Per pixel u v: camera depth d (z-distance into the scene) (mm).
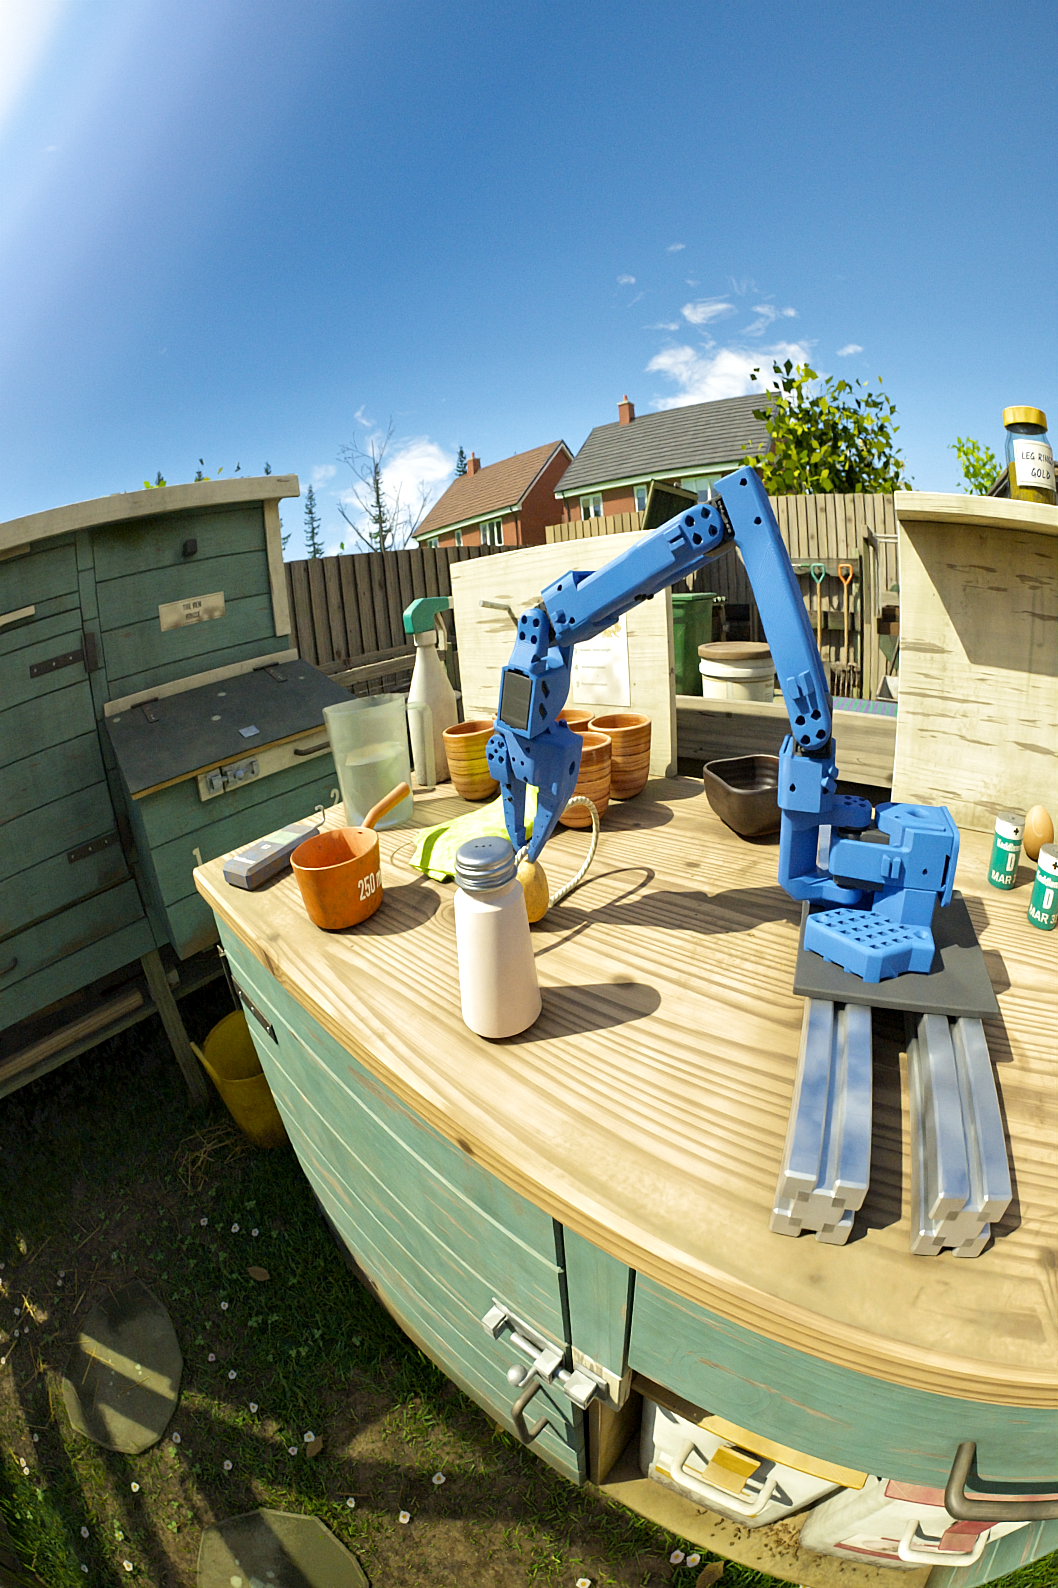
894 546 3845
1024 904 355
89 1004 1323
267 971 531
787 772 296
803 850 316
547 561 819
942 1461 115
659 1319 238
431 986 408
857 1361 140
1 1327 515
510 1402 504
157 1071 1477
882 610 2518
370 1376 742
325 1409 665
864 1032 243
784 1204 195
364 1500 507
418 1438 631
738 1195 221
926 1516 166
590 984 392
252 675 1371
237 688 1295
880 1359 132
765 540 269
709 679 924
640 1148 259
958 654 468
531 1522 486
